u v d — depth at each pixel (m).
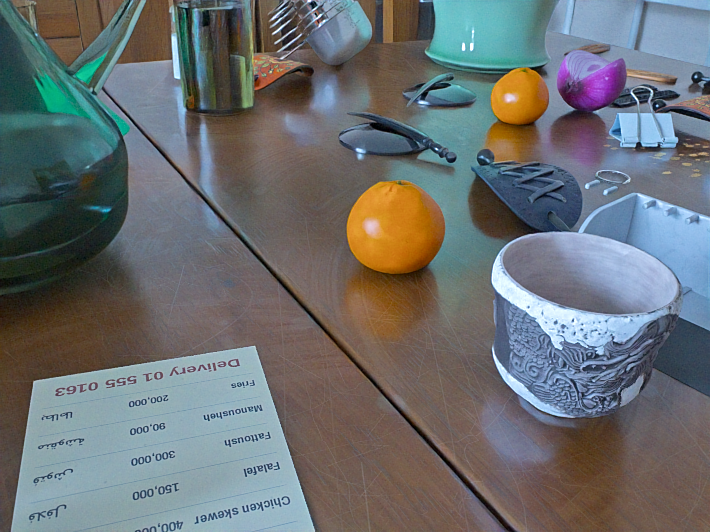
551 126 0.673
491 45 0.856
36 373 0.305
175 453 0.263
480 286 0.387
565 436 0.279
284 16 0.884
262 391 0.297
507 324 0.272
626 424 0.287
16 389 0.295
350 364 0.318
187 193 0.494
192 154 0.568
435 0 0.881
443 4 0.865
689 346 0.332
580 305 0.314
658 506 0.248
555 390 0.265
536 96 0.648
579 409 0.267
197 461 0.260
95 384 0.298
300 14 0.851
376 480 0.255
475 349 0.332
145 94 0.732
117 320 0.345
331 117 0.677
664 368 0.322
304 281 0.386
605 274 0.304
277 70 0.758
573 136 0.646
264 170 0.540
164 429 0.274
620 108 0.741
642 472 0.263
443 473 0.259
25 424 0.276
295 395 0.297
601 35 2.939
